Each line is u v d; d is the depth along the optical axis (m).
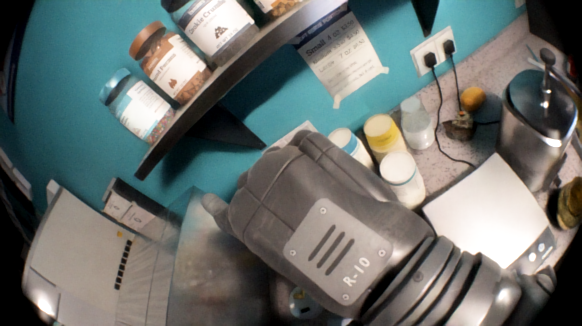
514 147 0.251
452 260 0.054
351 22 0.419
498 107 0.404
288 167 0.099
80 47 0.324
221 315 0.348
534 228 0.167
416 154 0.544
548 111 0.147
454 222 0.313
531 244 0.164
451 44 0.421
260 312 0.436
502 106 0.259
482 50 0.438
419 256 0.062
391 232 0.073
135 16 0.332
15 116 0.318
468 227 0.286
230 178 0.696
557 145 0.126
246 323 0.380
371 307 0.060
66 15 0.243
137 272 0.449
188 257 0.385
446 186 0.429
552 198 0.177
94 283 0.501
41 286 0.232
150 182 0.666
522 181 0.250
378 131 0.511
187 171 0.653
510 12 0.335
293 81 0.506
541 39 0.280
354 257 0.072
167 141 0.297
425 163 0.508
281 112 0.559
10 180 0.473
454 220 0.315
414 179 0.393
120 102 0.279
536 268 0.125
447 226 0.319
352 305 0.068
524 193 0.219
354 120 0.603
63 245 0.458
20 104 0.309
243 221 0.101
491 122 0.403
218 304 0.363
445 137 0.503
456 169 0.431
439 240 0.064
